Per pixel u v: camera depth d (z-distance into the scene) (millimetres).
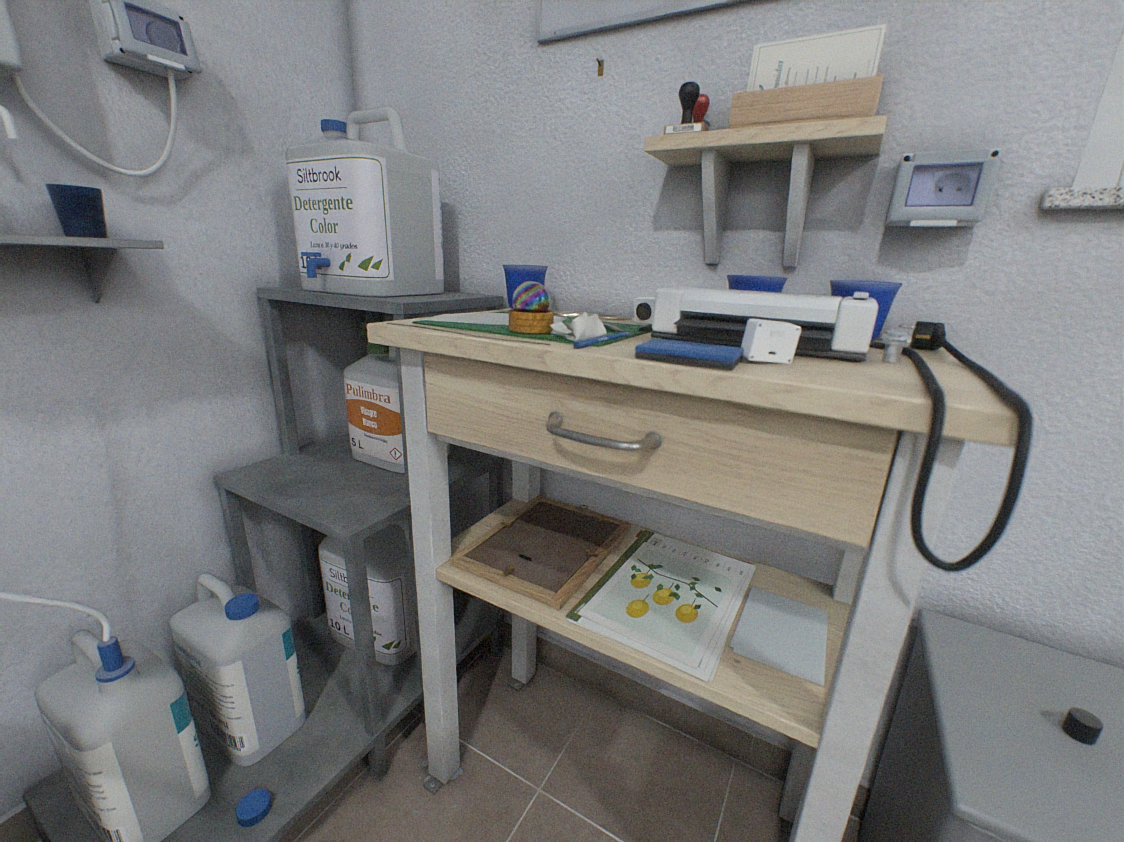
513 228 997
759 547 911
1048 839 463
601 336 609
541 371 607
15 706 804
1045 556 704
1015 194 625
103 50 743
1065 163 597
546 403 615
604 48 823
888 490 452
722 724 1041
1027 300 645
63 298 764
